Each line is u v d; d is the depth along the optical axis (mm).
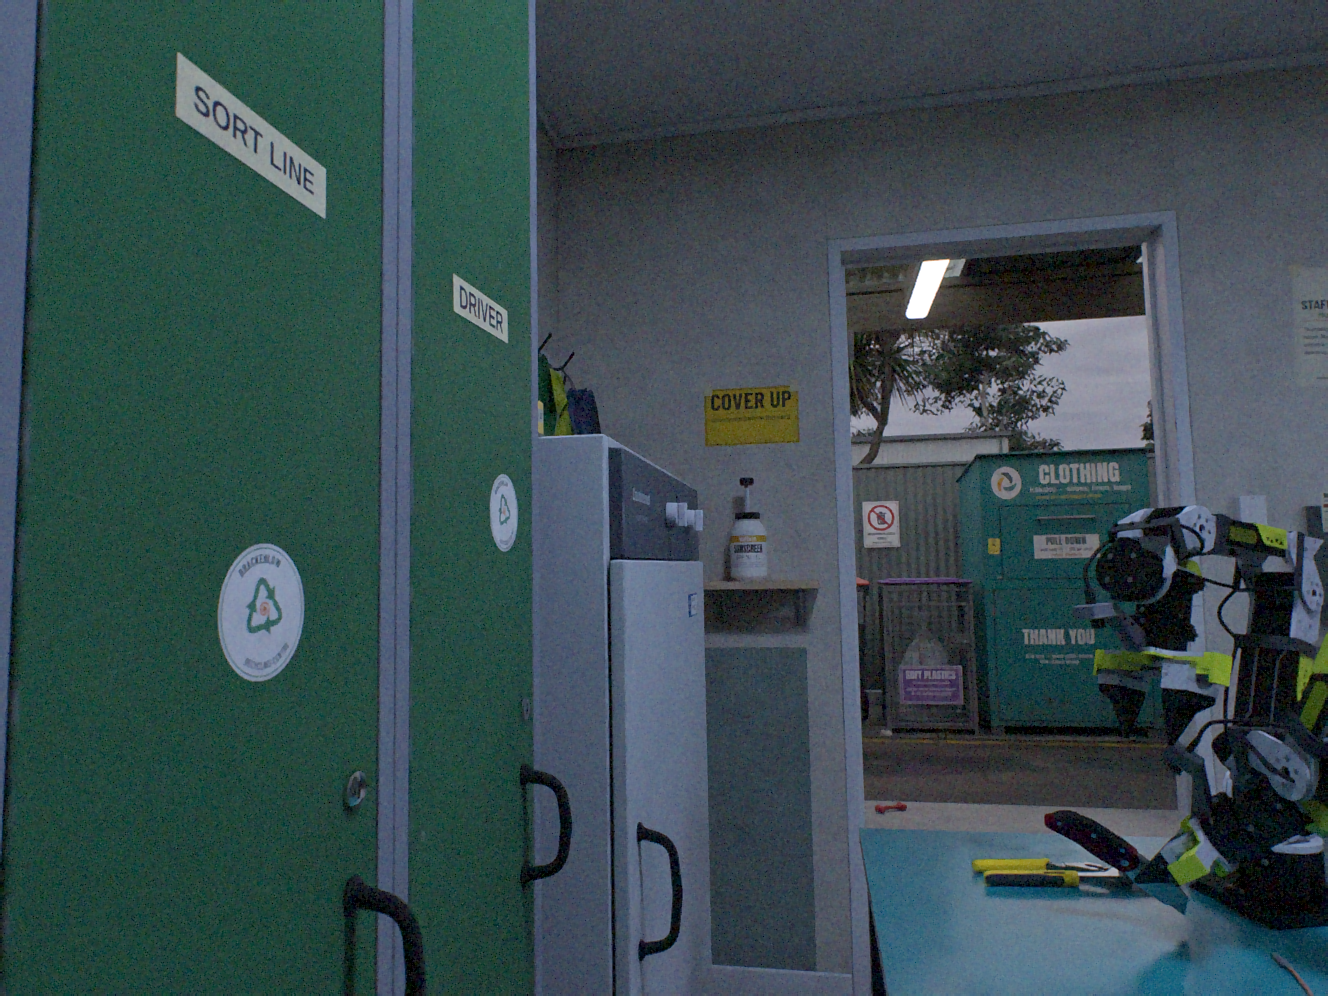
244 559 428
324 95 513
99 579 342
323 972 483
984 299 4214
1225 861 950
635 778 916
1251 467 2153
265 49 458
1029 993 872
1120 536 1049
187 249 396
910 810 4022
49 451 322
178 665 382
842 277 2459
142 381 367
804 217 2412
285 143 473
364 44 561
